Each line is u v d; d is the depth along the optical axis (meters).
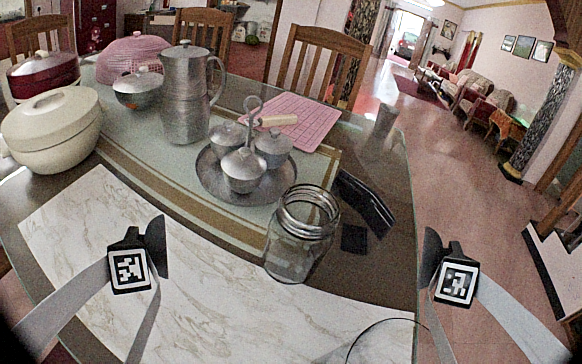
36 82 0.313
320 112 0.746
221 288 0.237
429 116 3.519
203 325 0.188
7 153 0.190
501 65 3.763
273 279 0.267
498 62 3.903
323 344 0.198
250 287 0.249
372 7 2.068
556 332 0.551
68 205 0.240
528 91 2.749
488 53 4.418
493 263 1.115
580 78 1.417
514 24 3.300
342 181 0.423
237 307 0.221
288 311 0.231
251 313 0.218
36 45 0.664
